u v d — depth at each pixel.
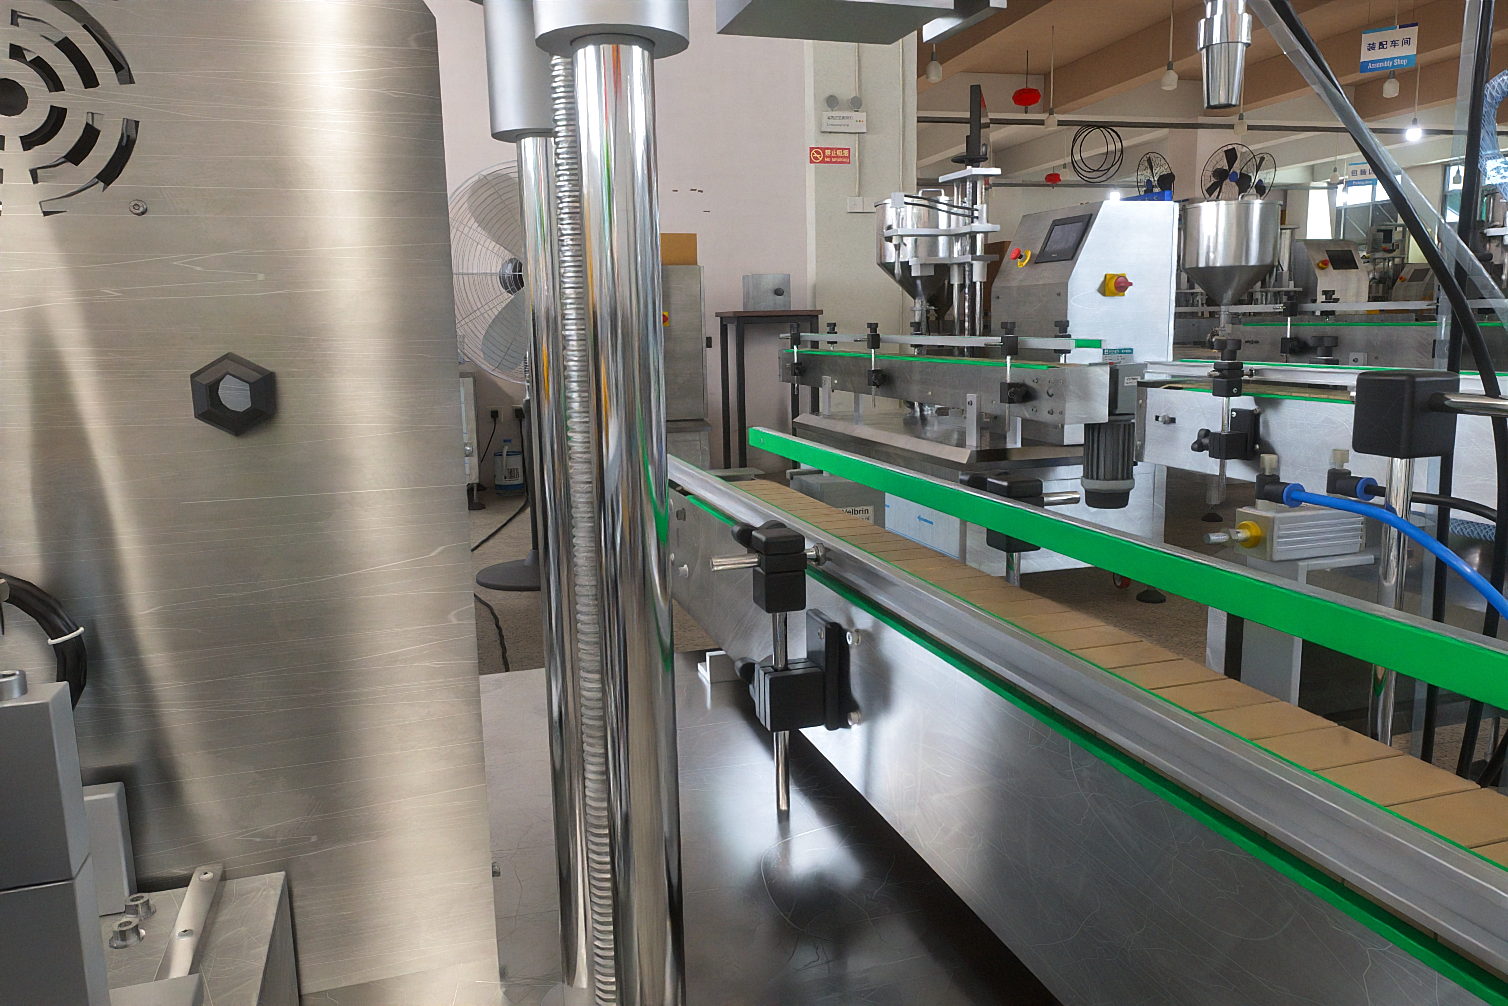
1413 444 0.524
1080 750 0.540
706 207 6.165
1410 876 0.364
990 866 0.638
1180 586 0.639
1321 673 1.957
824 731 0.899
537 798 0.907
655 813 0.359
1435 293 8.824
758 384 6.398
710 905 0.736
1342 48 10.718
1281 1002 0.419
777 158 6.218
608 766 0.361
